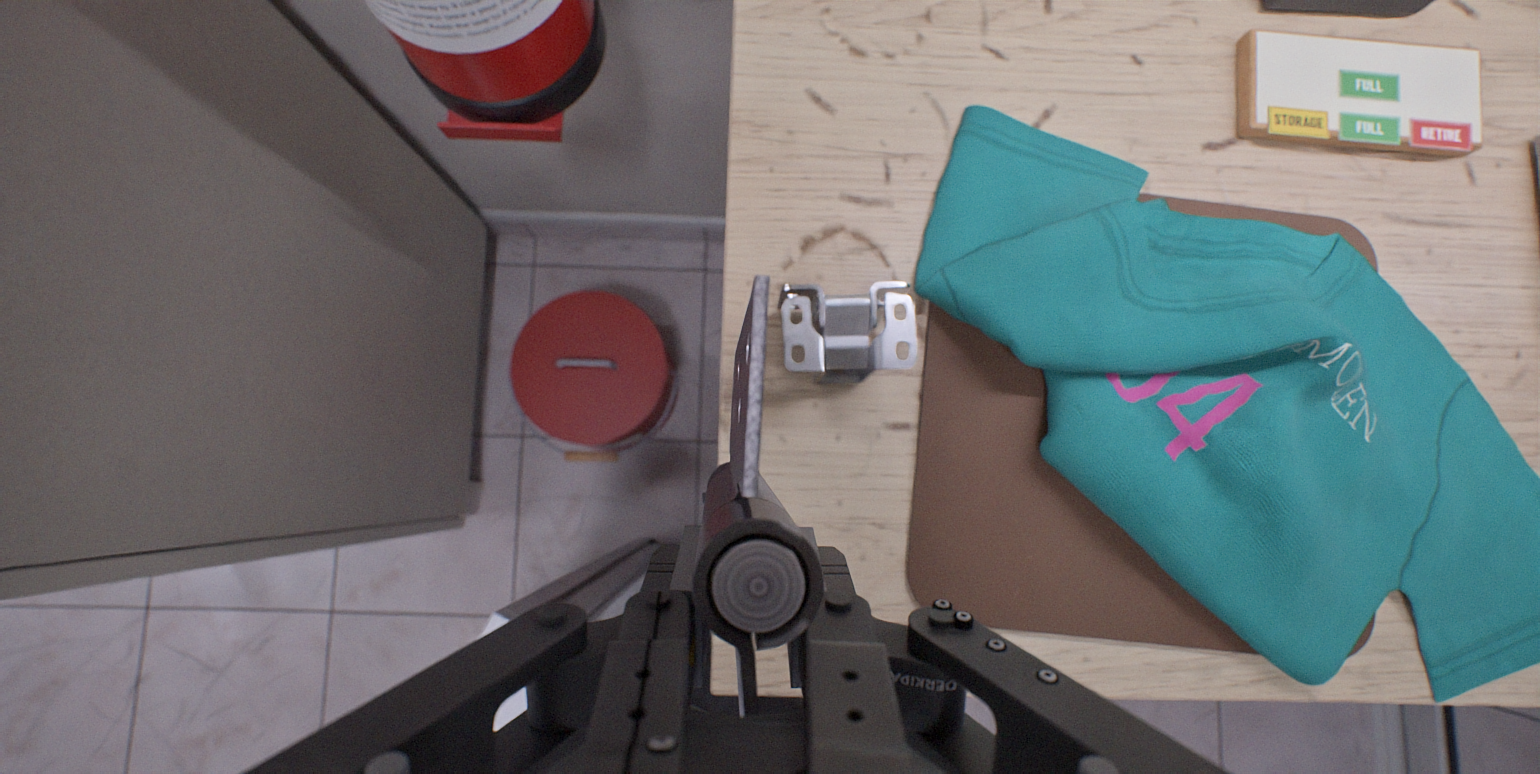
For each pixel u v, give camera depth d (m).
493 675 0.107
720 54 0.719
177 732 1.135
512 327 1.229
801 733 0.097
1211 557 0.338
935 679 0.121
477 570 1.181
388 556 1.178
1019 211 0.371
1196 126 0.390
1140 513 0.336
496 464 1.202
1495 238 0.389
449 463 1.039
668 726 0.089
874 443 0.363
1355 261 0.376
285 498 0.659
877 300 0.326
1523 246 0.389
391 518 0.866
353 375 0.771
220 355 0.570
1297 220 0.382
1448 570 0.360
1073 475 0.346
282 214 0.641
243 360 0.597
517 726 0.125
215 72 0.555
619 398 0.997
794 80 0.384
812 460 0.361
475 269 1.117
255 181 0.604
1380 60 0.385
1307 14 0.400
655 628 0.122
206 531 0.561
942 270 0.355
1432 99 0.383
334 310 0.730
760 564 0.115
